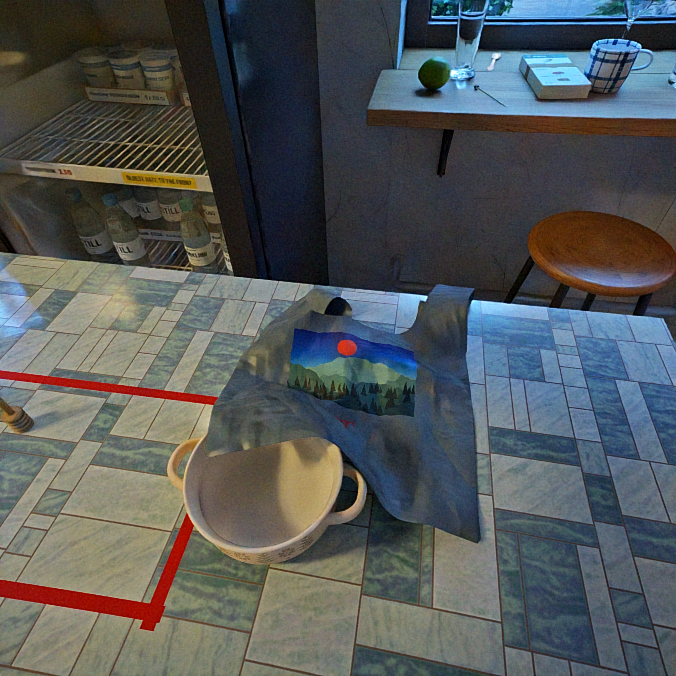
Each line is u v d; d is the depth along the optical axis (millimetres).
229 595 387
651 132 909
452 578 392
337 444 393
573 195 1295
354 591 387
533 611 375
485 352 571
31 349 589
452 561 402
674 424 495
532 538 414
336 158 1339
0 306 648
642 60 1126
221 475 444
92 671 354
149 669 354
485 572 395
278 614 376
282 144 936
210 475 432
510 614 374
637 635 364
